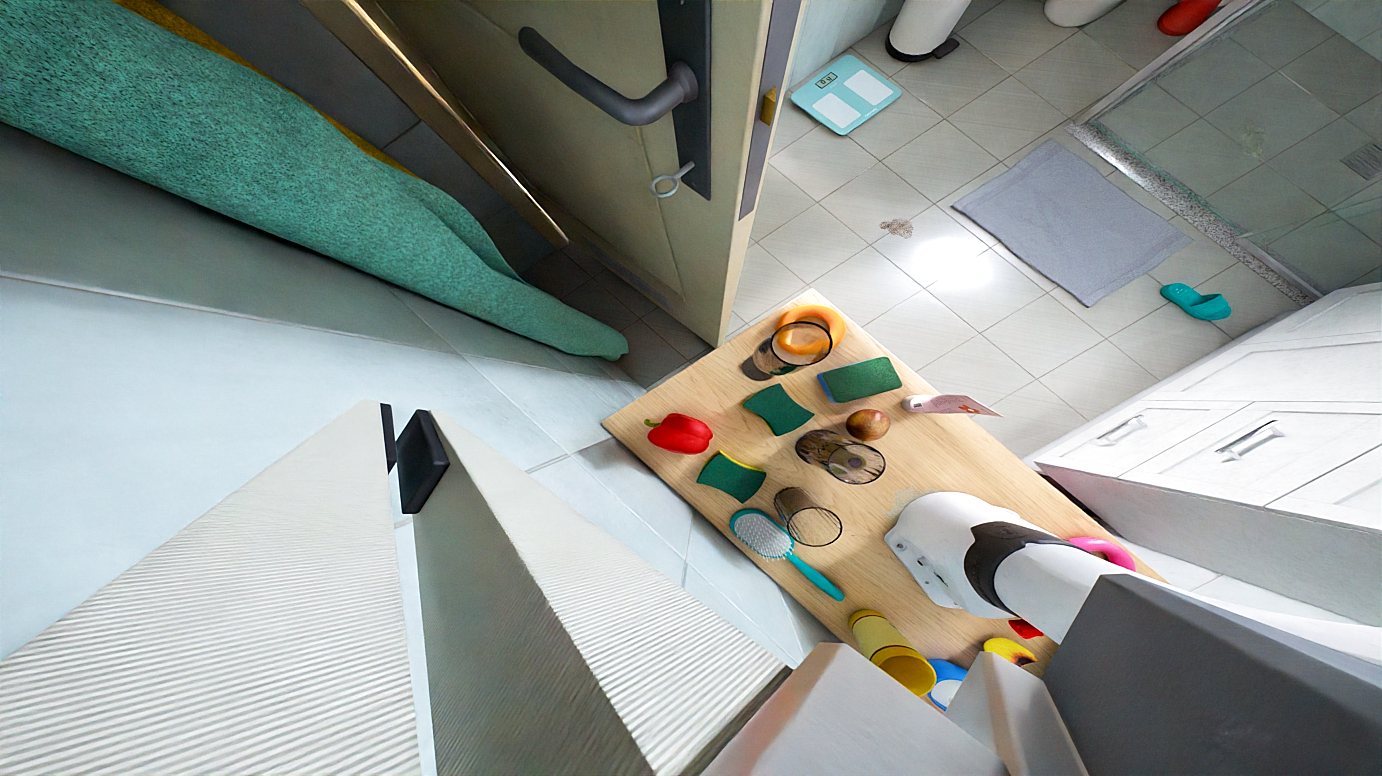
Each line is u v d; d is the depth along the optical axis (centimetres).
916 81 118.4
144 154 19.0
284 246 28.8
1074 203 113.6
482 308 45.1
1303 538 60.0
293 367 19.1
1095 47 113.6
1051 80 114.7
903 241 118.9
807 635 41.3
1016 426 116.1
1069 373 114.6
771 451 48.3
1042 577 29.0
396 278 34.7
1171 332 112.0
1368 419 64.2
